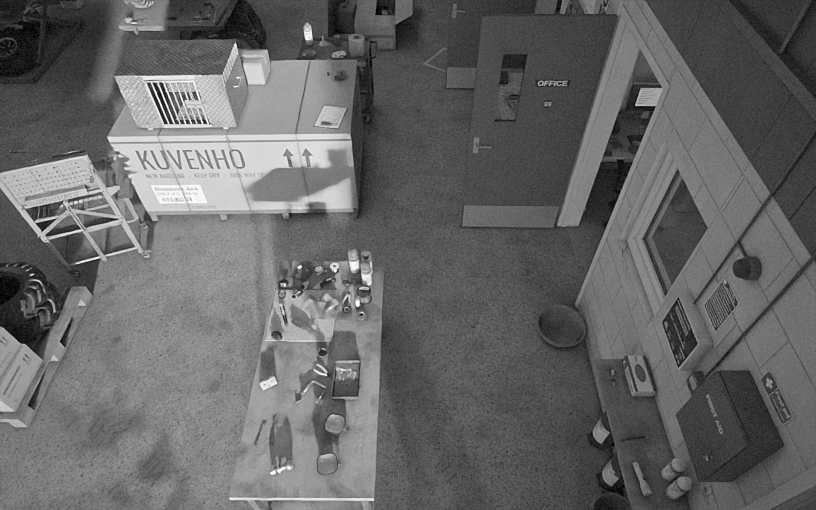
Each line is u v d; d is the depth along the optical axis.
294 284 3.614
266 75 5.021
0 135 6.197
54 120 6.384
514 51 3.765
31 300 4.018
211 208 5.140
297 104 4.777
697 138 2.620
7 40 7.008
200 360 4.231
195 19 6.260
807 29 1.891
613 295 3.705
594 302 4.090
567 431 3.825
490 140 4.363
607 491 3.356
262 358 3.242
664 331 2.822
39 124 6.333
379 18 7.260
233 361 4.222
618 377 3.160
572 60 3.806
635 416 3.000
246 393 4.041
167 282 4.751
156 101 4.769
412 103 6.557
